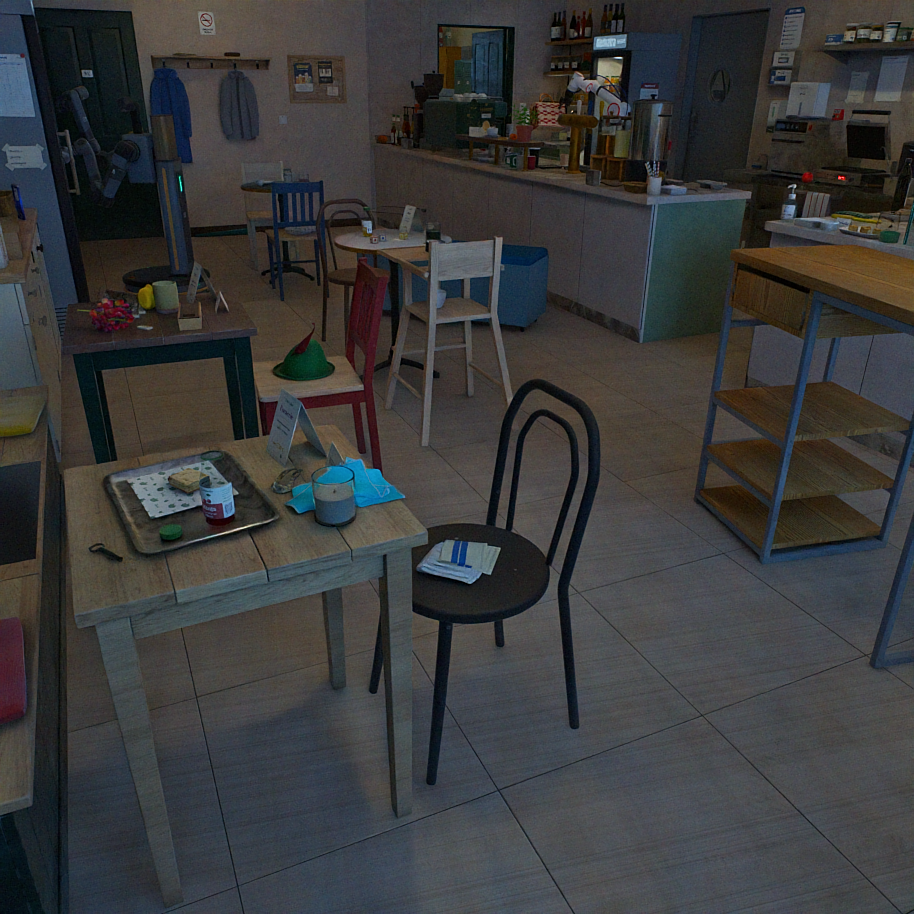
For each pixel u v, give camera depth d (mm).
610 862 1676
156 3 7515
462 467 3399
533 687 2161
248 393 2751
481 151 7764
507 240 6401
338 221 9041
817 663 2262
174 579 1302
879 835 1742
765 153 6870
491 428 3790
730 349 4960
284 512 1508
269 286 6395
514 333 5239
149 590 1273
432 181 7565
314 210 8888
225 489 1419
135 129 5177
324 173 8774
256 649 2296
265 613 2452
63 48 7360
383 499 1552
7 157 4236
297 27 8090
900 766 1920
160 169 5201
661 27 7779
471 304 3701
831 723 2048
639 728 2027
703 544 2843
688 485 3263
